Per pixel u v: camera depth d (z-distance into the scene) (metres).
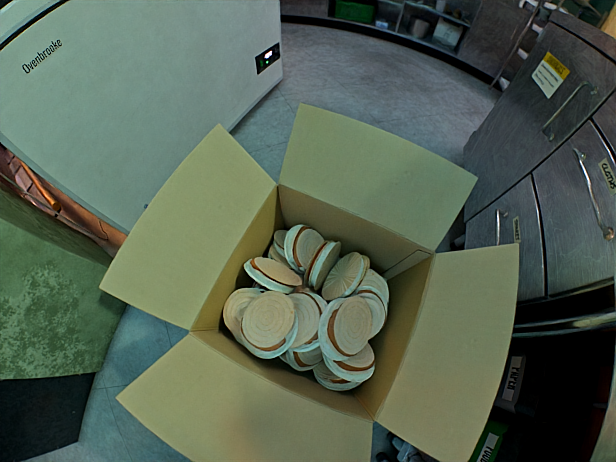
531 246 0.308
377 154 0.395
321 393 0.384
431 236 0.425
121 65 0.329
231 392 0.289
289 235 0.572
